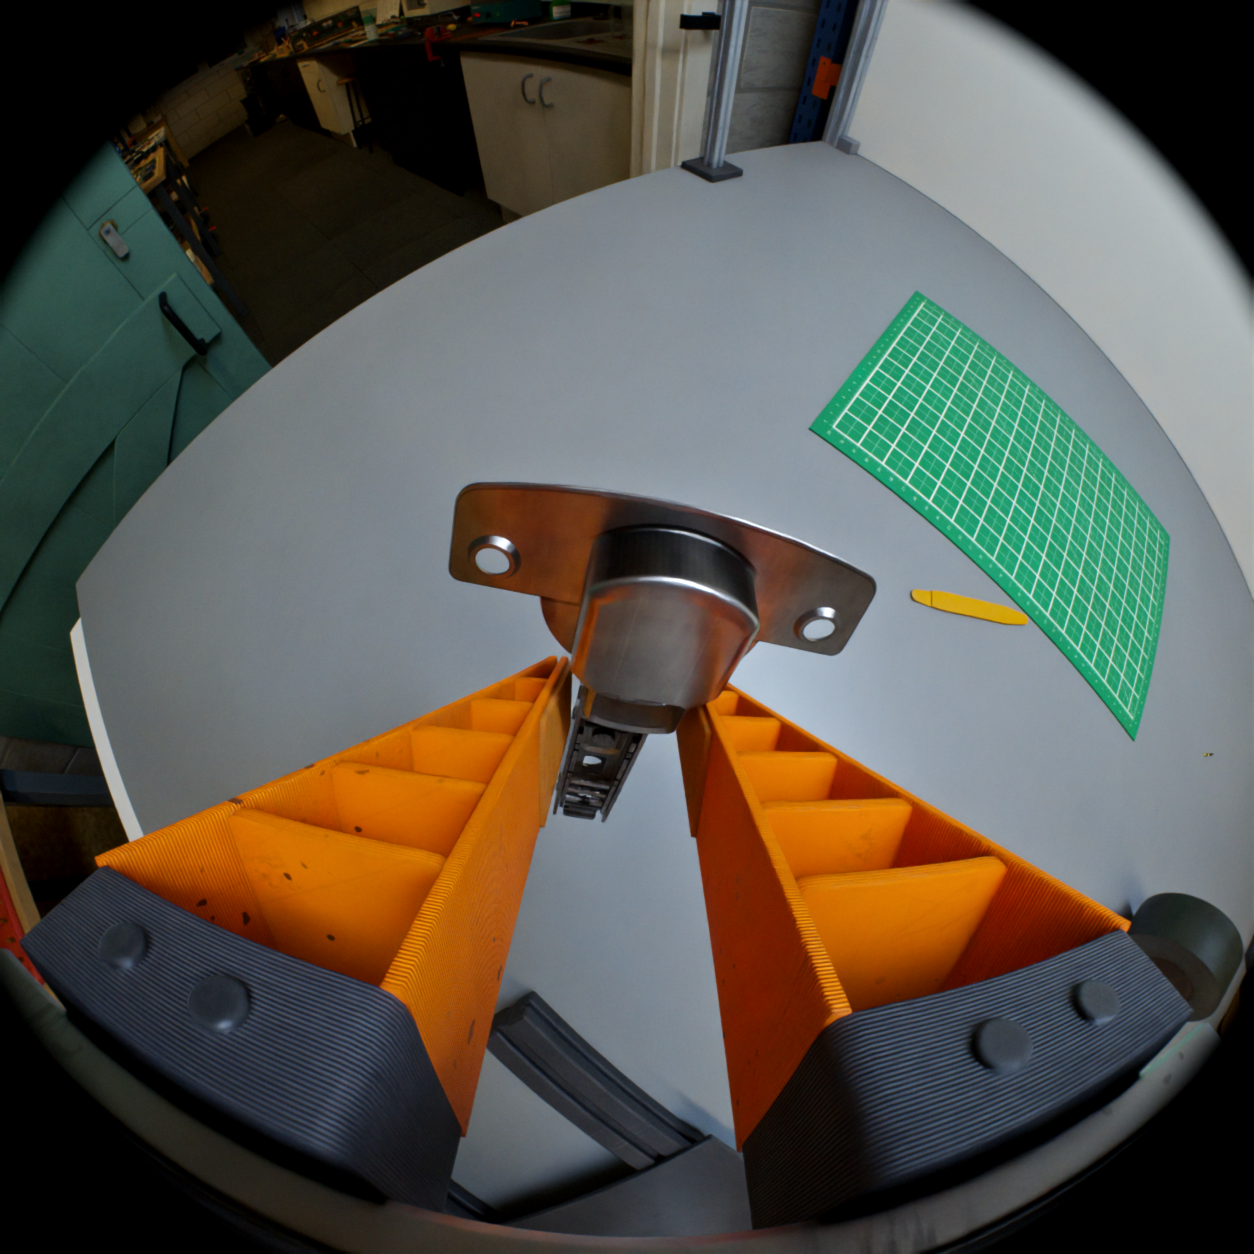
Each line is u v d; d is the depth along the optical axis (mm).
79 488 410
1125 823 306
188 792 307
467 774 66
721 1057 275
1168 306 293
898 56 310
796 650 341
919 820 50
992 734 328
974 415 392
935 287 441
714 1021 282
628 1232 192
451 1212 197
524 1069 238
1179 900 212
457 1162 242
